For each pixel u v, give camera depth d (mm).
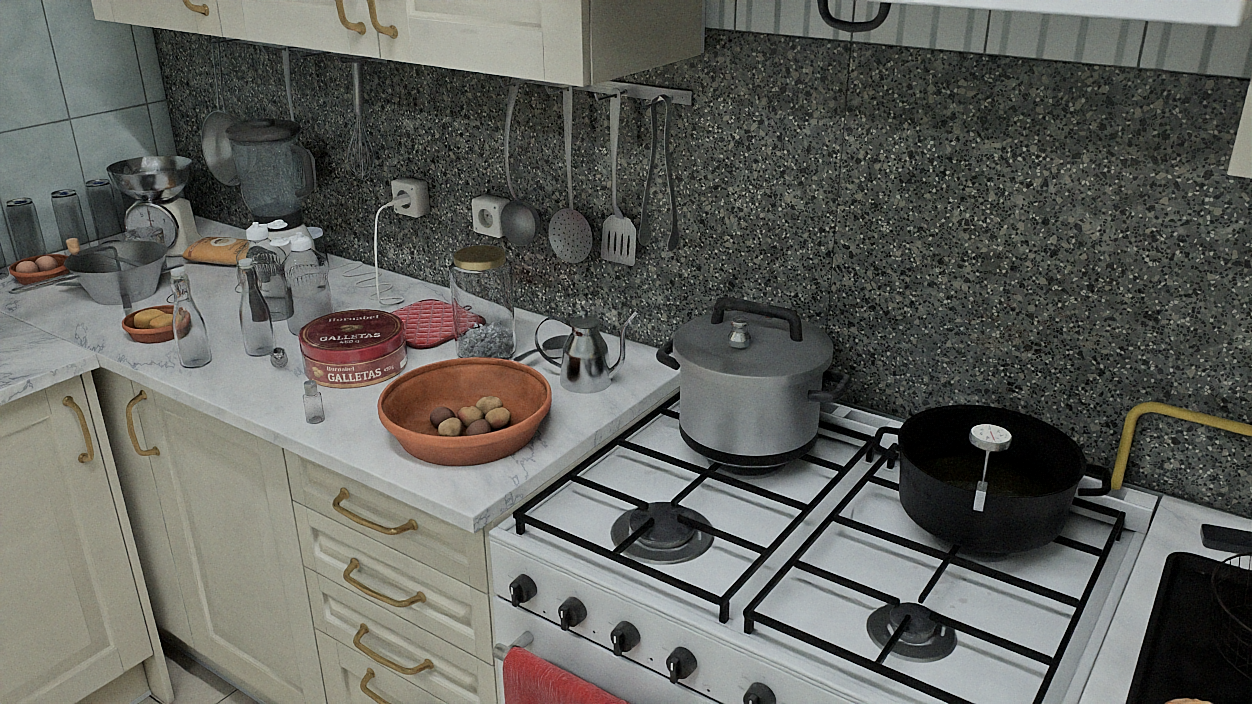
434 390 1775
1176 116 1340
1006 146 1477
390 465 1608
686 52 1653
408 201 2181
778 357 1539
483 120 2036
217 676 2456
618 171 1890
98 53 2463
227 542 2042
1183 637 1241
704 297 1881
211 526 2058
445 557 1626
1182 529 1444
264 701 2363
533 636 1533
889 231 1627
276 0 1763
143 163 2483
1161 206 1389
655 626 1375
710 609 1365
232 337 2042
